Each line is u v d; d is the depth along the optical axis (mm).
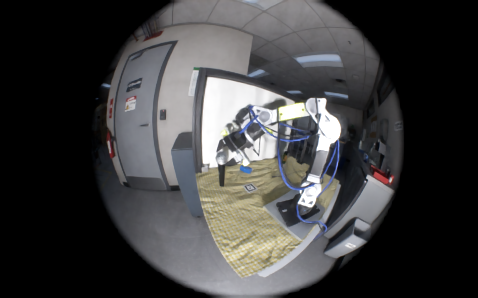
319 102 194
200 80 375
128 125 475
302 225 213
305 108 228
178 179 561
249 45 1022
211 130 520
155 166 851
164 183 959
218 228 216
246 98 572
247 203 351
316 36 462
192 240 457
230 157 644
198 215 730
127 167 500
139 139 646
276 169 652
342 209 464
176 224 563
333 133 183
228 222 249
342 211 425
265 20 500
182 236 447
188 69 787
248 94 569
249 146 358
